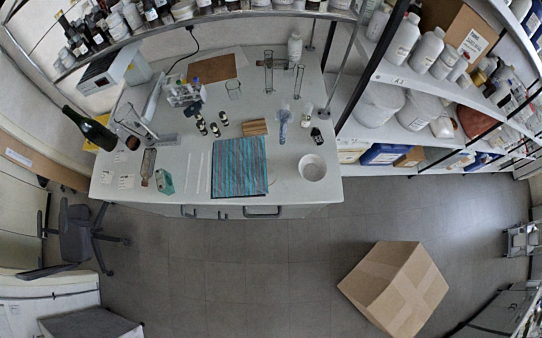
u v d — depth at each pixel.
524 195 1.390
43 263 1.078
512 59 0.351
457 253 1.253
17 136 0.404
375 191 1.477
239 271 1.287
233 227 1.390
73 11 0.290
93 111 1.046
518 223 1.242
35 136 0.594
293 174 0.578
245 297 1.223
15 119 0.360
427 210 1.413
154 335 1.053
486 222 1.325
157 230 1.365
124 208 1.413
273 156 0.596
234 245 1.348
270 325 1.150
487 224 1.316
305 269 1.293
